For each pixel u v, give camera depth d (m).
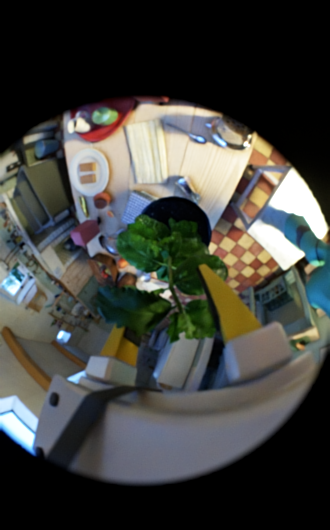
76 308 3.383
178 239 0.091
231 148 0.084
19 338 1.636
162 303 0.055
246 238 0.802
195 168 0.201
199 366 2.032
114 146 0.195
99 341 5.174
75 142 0.166
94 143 0.181
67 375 1.845
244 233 0.781
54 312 2.776
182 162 0.201
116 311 0.055
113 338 0.053
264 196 0.393
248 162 0.259
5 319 1.249
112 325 5.622
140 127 0.115
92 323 5.544
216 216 0.303
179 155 0.182
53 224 1.359
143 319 0.055
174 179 0.261
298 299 0.503
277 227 0.244
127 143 0.180
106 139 0.167
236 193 0.544
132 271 0.824
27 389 0.689
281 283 0.674
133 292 0.051
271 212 0.222
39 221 0.598
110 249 0.567
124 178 0.311
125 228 0.532
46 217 0.635
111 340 0.052
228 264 1.164
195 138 0.111
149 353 5.147
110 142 0.179
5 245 0.929
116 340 0.051
